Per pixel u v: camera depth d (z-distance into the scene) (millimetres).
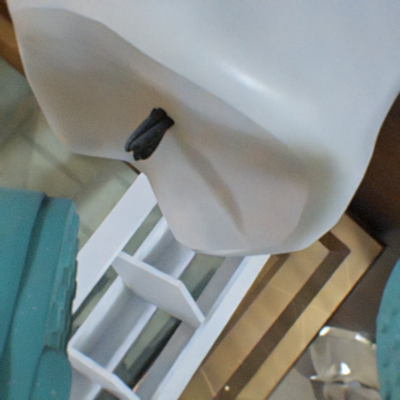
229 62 86
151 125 118
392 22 106
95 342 181
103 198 225
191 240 138
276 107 90
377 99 105
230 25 87
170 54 85
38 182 219
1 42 208
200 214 135
